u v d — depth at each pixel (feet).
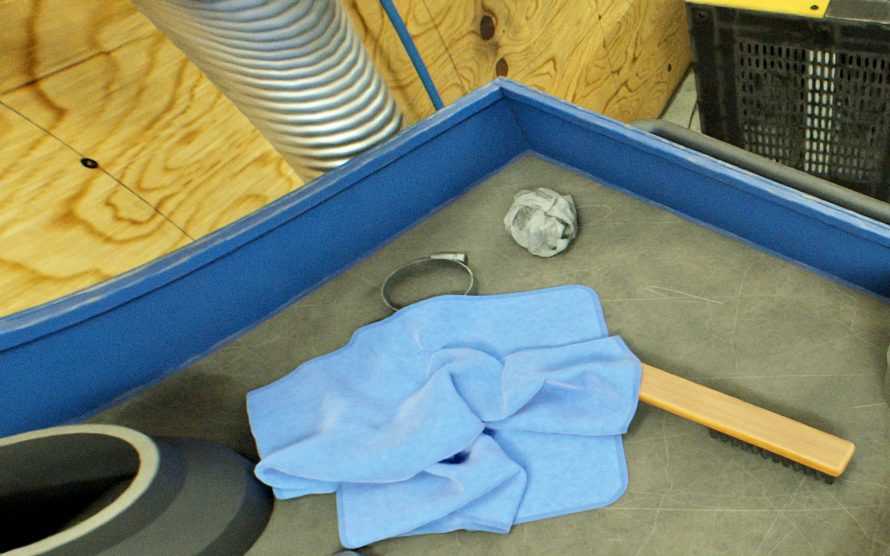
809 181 2.079
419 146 2.058
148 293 1.717
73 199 1.904
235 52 1.623
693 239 2.147
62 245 1.902
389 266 2.060
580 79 4.116
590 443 1.722
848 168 4.429
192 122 2.099
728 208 2.083
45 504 1.590
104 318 1.686
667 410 1.705
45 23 1.847
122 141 1.967
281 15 1.539
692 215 2.206
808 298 2.014
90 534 1.342
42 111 1.845
